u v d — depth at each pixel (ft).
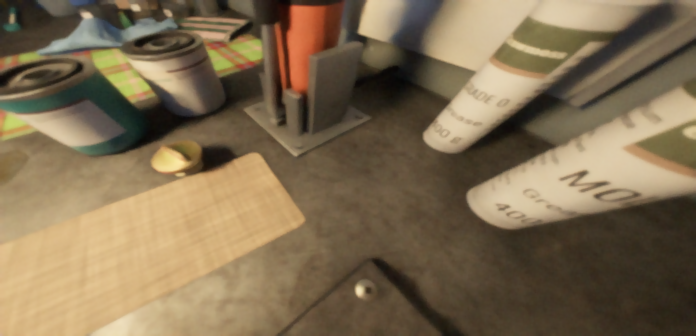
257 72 1.526
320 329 0.517
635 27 0.603
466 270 0.636
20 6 3.051
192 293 0.610
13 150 1.027
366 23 1.241
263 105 1.215
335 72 0.763
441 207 0.777
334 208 0.783
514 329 0.542
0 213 0.796
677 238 0.687
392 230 0.723
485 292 0.597
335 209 0.780
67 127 0.787
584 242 0.684
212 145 1.023
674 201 0.775
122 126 0.921
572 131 0.914
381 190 0.832
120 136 0.933
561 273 0.626
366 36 1.427
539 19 0.530
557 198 0.530
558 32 0.509
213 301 0.596
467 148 0.976
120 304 0.591
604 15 0.455
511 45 0.599
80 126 0.805
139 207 0.797
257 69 1.558
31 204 0.820
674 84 0.671
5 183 0.892
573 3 0.471
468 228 0.722
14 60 1.746
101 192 0.852
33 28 2.334
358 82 1.207
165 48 0.906
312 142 1.000
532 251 0.669
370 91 1.324
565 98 0.793
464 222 0.737
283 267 0.651
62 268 0.658
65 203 0.820
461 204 0.784
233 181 0.870
